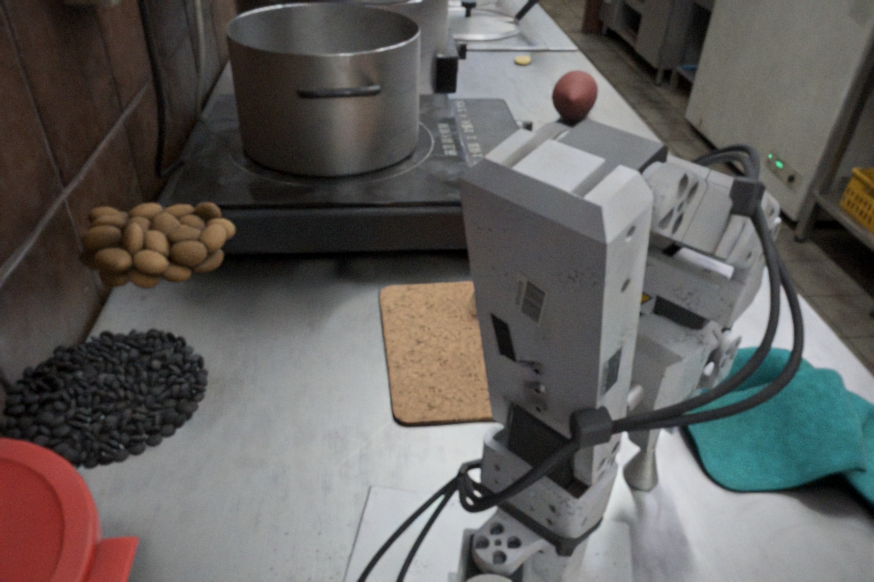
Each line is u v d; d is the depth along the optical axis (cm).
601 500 28.2
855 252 229.2
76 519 22.2
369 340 53.7
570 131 21.0
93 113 56.1
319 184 62.0
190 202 58.5
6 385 41.8
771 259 22.4
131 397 35.3
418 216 60.3
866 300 206.2
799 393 44.7
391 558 36.7
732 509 41.7
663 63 355.3
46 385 36.0
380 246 61.8
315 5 70.7
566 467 26.9
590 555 37.2
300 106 58.9
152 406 34.7
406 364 51.0
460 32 126.0
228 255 63.1
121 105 62.8
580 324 20.0
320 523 39.9
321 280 60.2
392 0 82.3
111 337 39.6
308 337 53.8
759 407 45.6
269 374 50.1
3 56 42.4
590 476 25.9
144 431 34.0
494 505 23.9
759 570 38.3
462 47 102.9
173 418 34.4
